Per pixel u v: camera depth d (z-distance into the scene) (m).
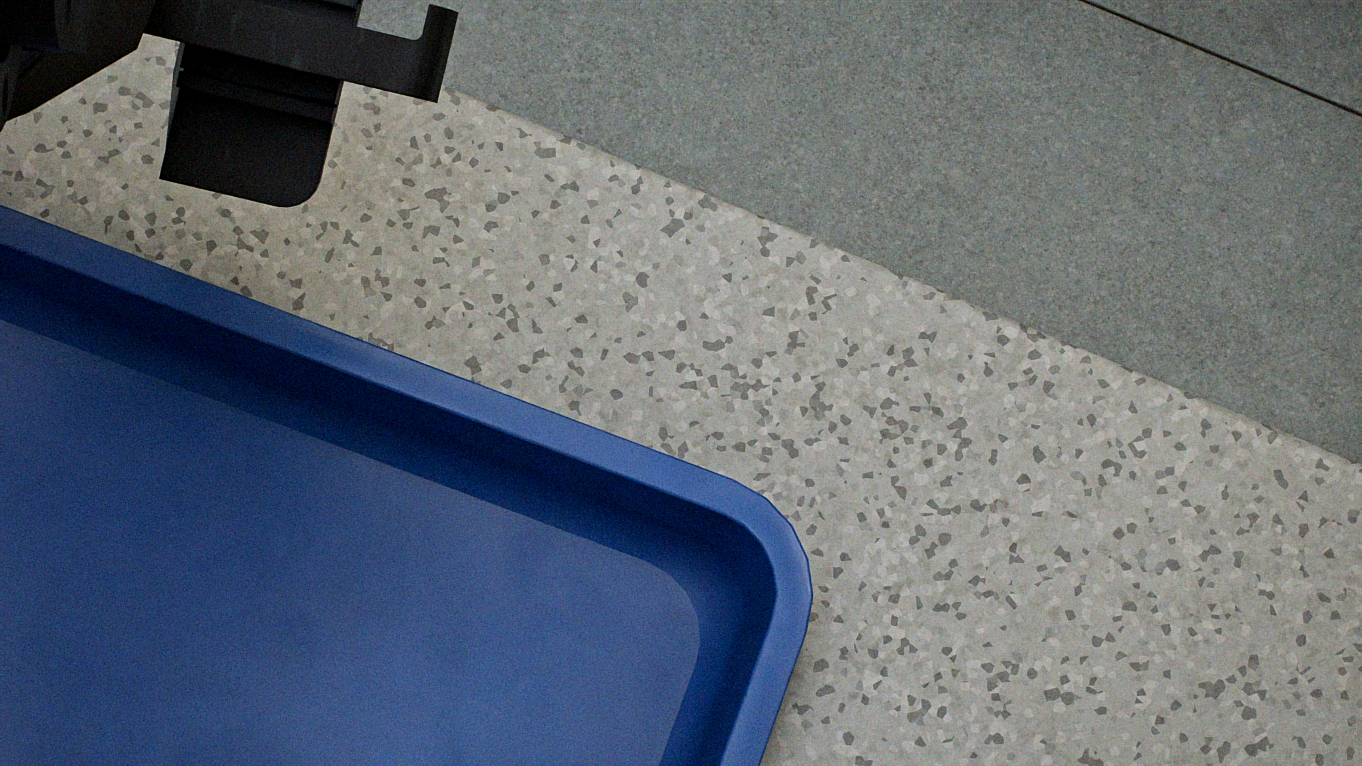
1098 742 0.765
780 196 1.735
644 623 0.760
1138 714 0.768
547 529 0.763
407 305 0.775
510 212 0.782
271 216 0.777
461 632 0.756
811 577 0.768
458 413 0.745
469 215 0.781
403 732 0.749
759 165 1.738
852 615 0.767
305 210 0.778
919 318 0.785
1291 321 1.745
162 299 0.744
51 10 0.447
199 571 0.754
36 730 0.742
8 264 0.752
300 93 0.631
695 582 0.762
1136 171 1.756
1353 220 1.761
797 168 1.740
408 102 0.786
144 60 0.783
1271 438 0.786
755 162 1.738
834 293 0.785
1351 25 1.787
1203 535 0.779
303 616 0.753
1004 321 0.787
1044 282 1.737
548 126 1.733
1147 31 1.775
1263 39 1.780
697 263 0.783
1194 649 0.773
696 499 0.745
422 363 0.747
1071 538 0.776
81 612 0.749
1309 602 0.778
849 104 1.751
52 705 0.744
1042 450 0.780
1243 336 1.740
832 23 1.760
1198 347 1.737
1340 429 1.733
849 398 0.779
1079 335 1.732
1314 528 0.782
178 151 0.639
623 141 1.734
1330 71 1.780
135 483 0.757
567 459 0.746
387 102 0.786
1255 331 1.742
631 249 0.783
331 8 0.630
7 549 0.751
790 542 0.744
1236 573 0.778
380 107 0.785
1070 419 0.783
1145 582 0.775
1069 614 0.772
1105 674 0.769
